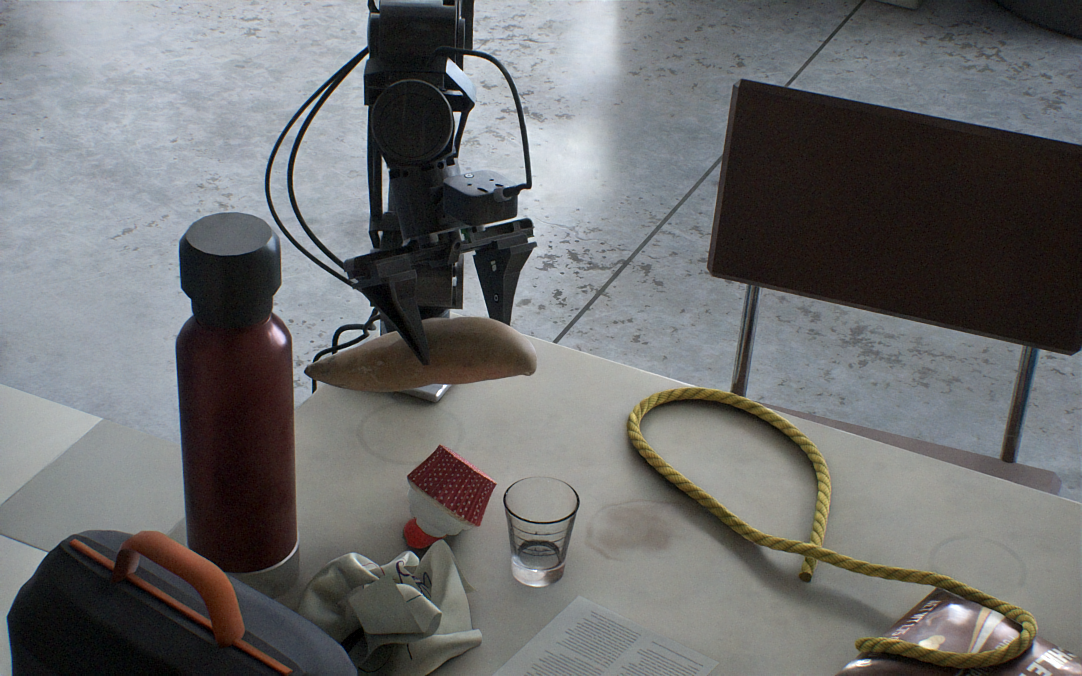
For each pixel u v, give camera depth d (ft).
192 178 12.129
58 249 11.436
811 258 7.480
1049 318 7.271
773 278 7.551
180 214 11.792
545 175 12.326
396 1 5.612
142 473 9.825
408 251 5.640
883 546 5.697
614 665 5.264
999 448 10.279
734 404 6.190
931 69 13.685
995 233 7.236
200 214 11.801
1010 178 7.157
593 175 12.349
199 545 5.337
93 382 10.427
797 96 7.312
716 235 7.571
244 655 4.481
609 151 12.597
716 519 5.765
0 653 8.784
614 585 5.519
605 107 13.062
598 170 12.401
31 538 9.405
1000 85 13.534
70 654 4.567
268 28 13.786
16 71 13.140
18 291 11.077
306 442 5.978
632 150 12.619
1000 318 7.328
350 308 11.071
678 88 13.315
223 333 5.029
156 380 10.463
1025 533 5.769
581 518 5.744
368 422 6.069
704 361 10.797
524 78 13.343
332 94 13.057
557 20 14.064
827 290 7.500
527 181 5.275
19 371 10.478
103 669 4.525
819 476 5.895
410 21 5.572
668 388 6.271
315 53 13.514
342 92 13.085
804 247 7.475
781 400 10.539
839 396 10.588
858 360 10.862
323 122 12.752
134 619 4.577
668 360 10.791
